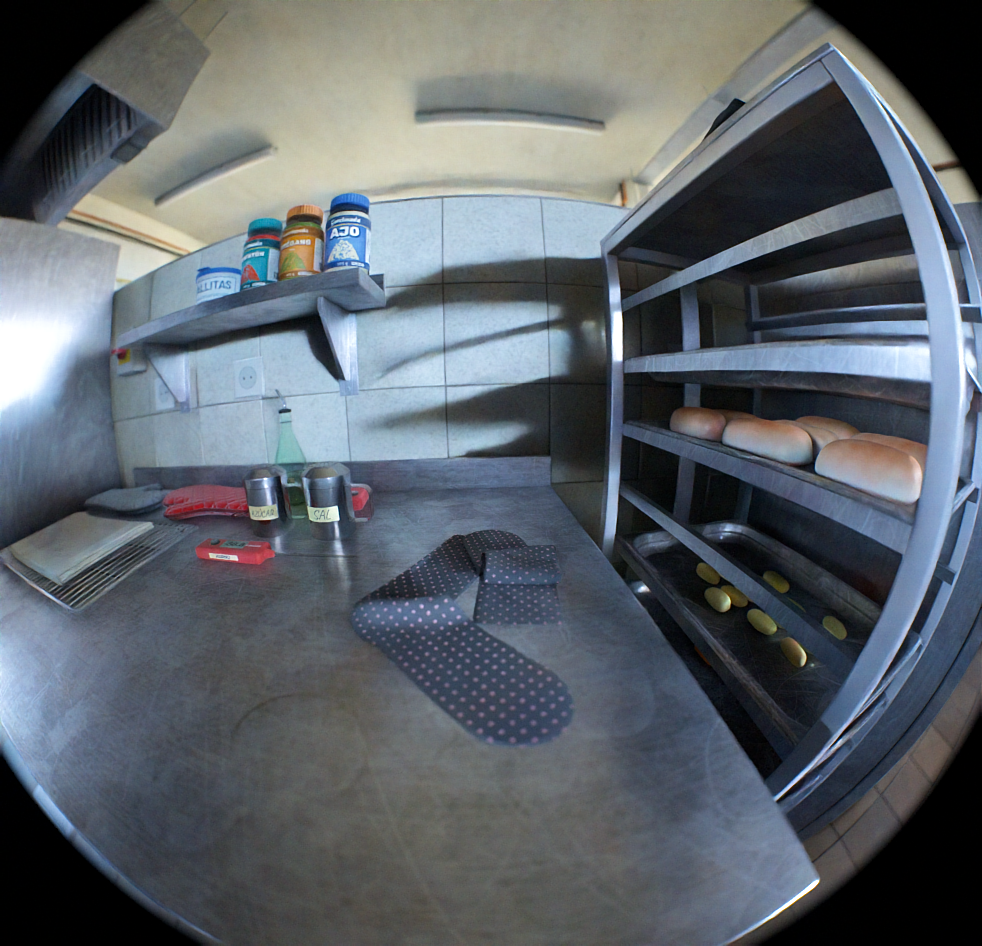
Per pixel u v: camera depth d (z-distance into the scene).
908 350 0.086
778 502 0.612
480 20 0.691
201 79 0.559
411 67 1.031
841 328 0.382
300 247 0.473
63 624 0.142
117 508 0.452
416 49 0.886
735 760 0.107
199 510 0.489
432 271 0.612
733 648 0.323
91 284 0.440
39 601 0.143
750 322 0.545
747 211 0.298
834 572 0.415
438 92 1.284
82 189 0.359
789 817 0.226
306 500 0.434
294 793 0.106
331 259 0.475
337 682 0.201
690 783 0.104
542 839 0.092
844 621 0.278
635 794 0.109
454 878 0.070
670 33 0.544
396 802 0.114
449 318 0.632
